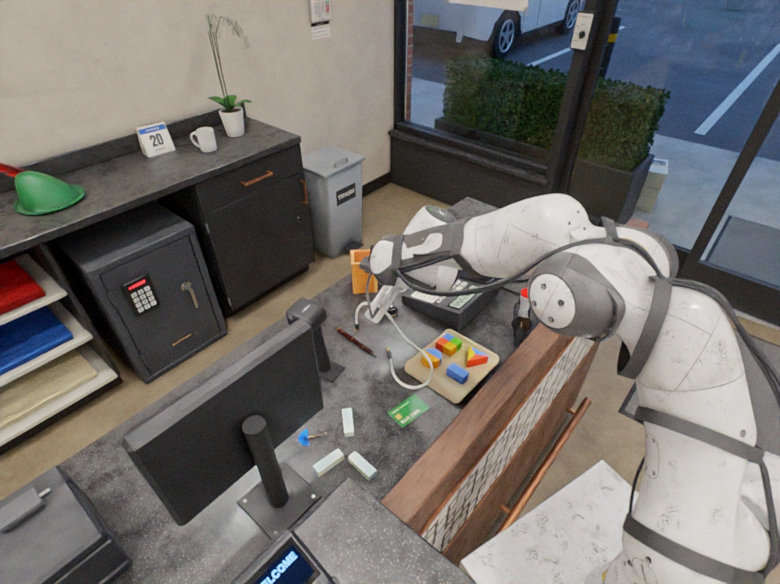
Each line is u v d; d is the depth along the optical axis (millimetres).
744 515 510
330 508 737
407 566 671
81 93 2005
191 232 2118
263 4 2457
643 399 546
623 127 2908
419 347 1246
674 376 499
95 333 2019
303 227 2709
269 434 781
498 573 820
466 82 3457
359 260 1419
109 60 2033
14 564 701
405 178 3844
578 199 3287
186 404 660
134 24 2048
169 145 2238
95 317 2293
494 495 1379
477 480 1051
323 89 3005
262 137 2383
